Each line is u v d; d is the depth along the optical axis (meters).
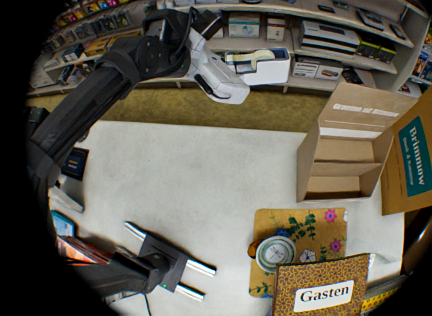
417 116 0.343
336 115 0.357
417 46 1.049
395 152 0.433
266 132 0.569
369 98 0.293
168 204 0.478
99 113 0.139
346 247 0.416
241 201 0.485
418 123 0.339
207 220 0.463
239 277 0.395
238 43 1.469
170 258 0.388
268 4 1.119
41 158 0.084
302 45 1.355
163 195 0.488
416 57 1.094
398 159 0.416
